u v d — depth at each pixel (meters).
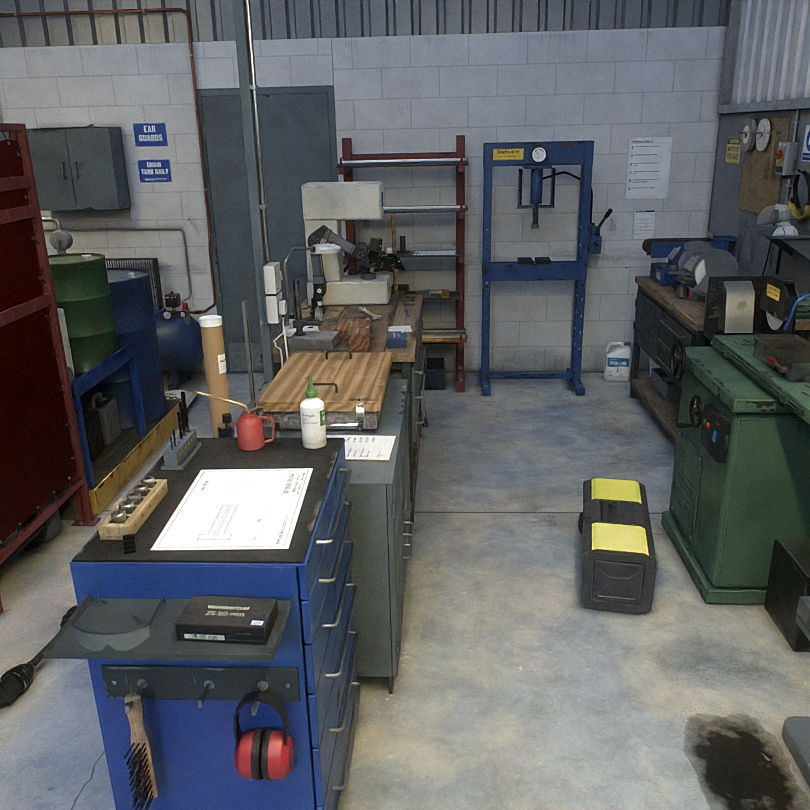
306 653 1.703
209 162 5.659
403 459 3.022
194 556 1.643
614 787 2.232
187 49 5.413
